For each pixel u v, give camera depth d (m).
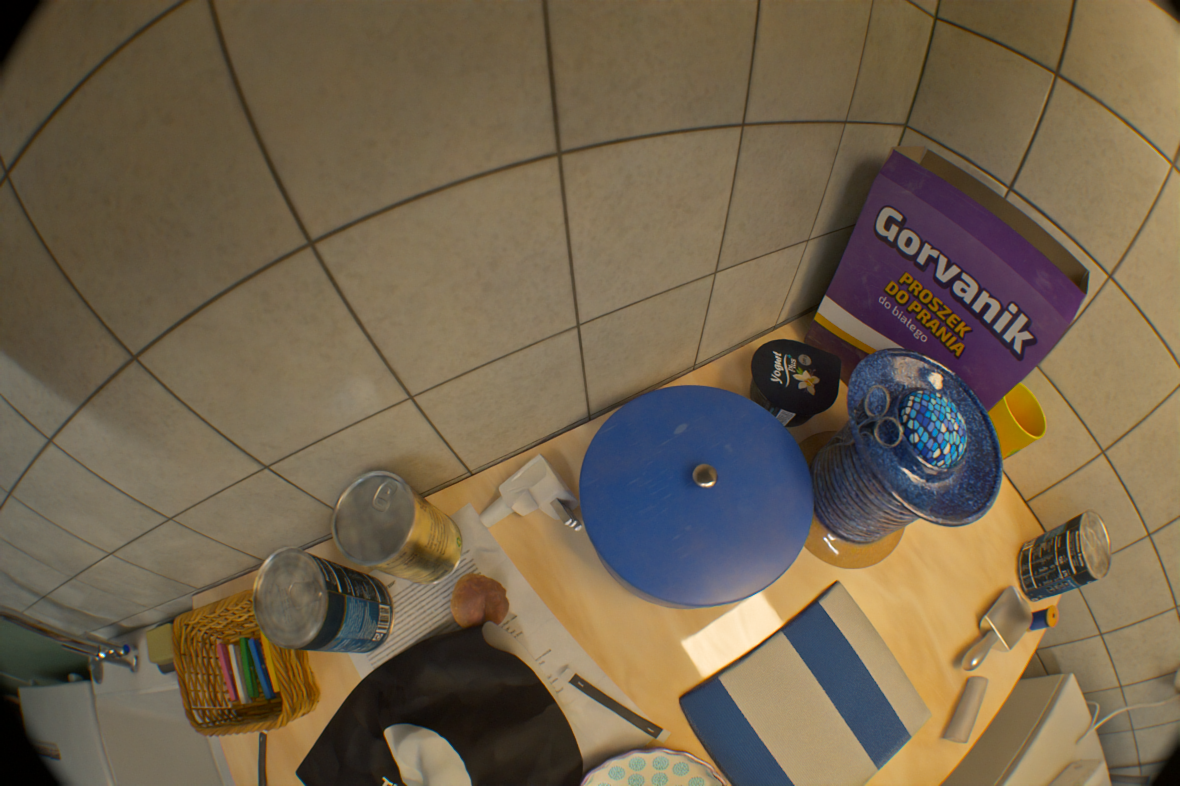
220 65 0.076
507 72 0.153
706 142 0.242
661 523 0.283
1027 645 0.215
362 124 0.137
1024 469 0.324
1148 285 0.118
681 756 0.225
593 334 0.342
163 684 0.206
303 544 0.342
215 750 0.305
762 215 0.332
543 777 0.215
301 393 0.223
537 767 0.215
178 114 0.076
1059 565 0.209
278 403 0.216
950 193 0.236
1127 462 0.169
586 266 0.280
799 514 0.281
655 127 0.217
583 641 0.302
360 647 0.260
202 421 0.184
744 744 0.225
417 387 0.280
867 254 0.351
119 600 0.198
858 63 0.230
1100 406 0.205
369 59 0.116
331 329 0.206
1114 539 0.179
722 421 0.335
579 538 0.362
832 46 0.209
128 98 0.051
